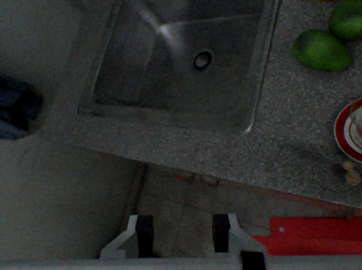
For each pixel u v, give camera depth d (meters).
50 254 1.402
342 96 0.538
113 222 1.709
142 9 1.011
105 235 1.670
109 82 0.950
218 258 0.153
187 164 0.661
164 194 1.750
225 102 0.856
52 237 1.401
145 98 1.020
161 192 1.765
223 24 0.941
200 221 1.588
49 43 1.287
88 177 1.532
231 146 0.620
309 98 0.567
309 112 0.559
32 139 1.273
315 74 0.574
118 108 0.821
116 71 0.968
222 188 1.579
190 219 1.621
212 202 1.584
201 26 0.985
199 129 0.670
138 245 0.191
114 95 0.970
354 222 1.230
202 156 0.648
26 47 1.211
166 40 1.049
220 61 0.906
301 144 0.550
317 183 0.518
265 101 0.610
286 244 0.685
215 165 0.626
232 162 0.609
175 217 1.670
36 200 1.317
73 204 1.476
